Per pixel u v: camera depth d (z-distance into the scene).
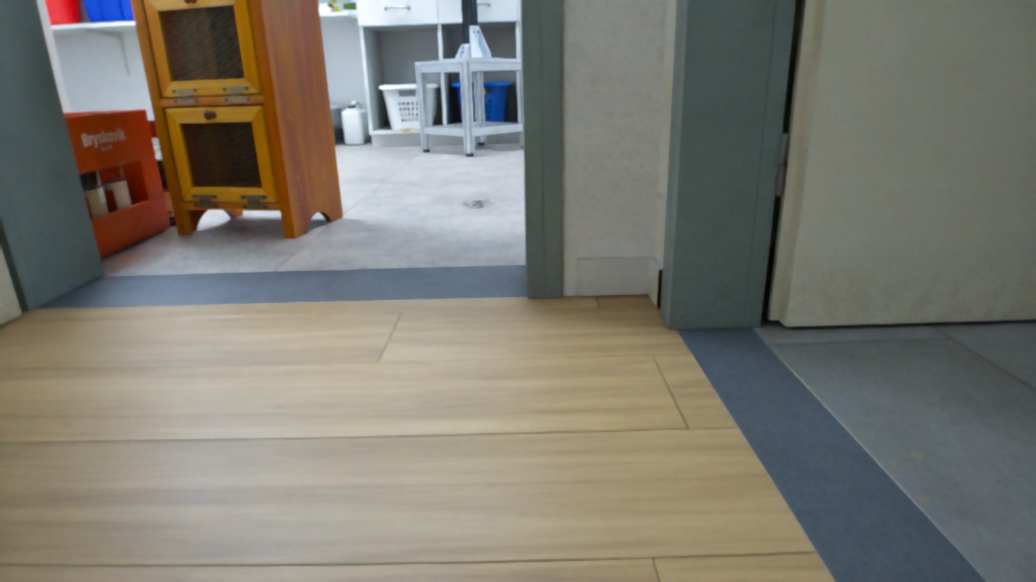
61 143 1.187
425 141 3.284
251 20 1.397
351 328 0.983
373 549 0.516
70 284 1.205
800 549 0.501
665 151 0.979
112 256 1.452
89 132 1.373
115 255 1.460
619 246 1.072
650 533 0.525
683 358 0.847
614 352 0.871
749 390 0.756
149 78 1.500
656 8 0.943
